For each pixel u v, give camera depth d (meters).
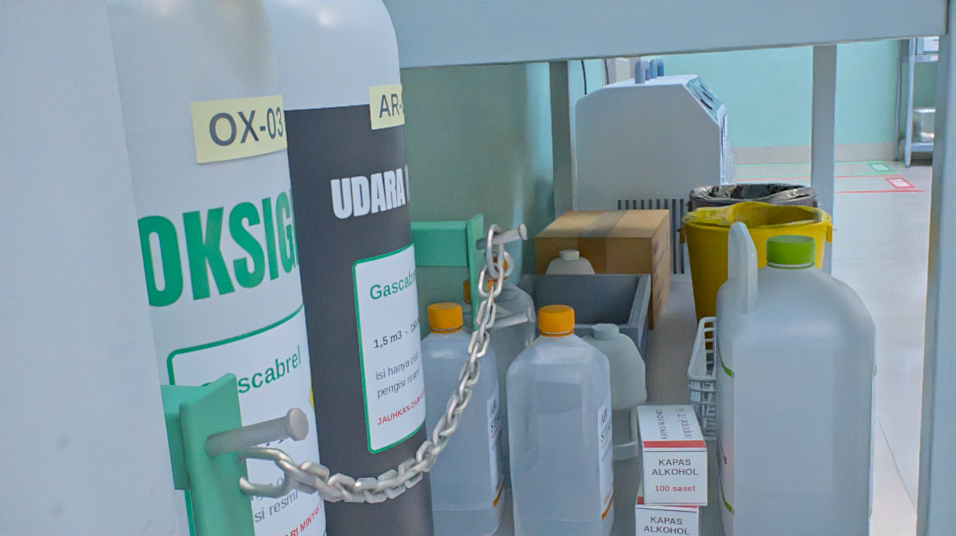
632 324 1.161
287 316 0.433
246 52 0.399
